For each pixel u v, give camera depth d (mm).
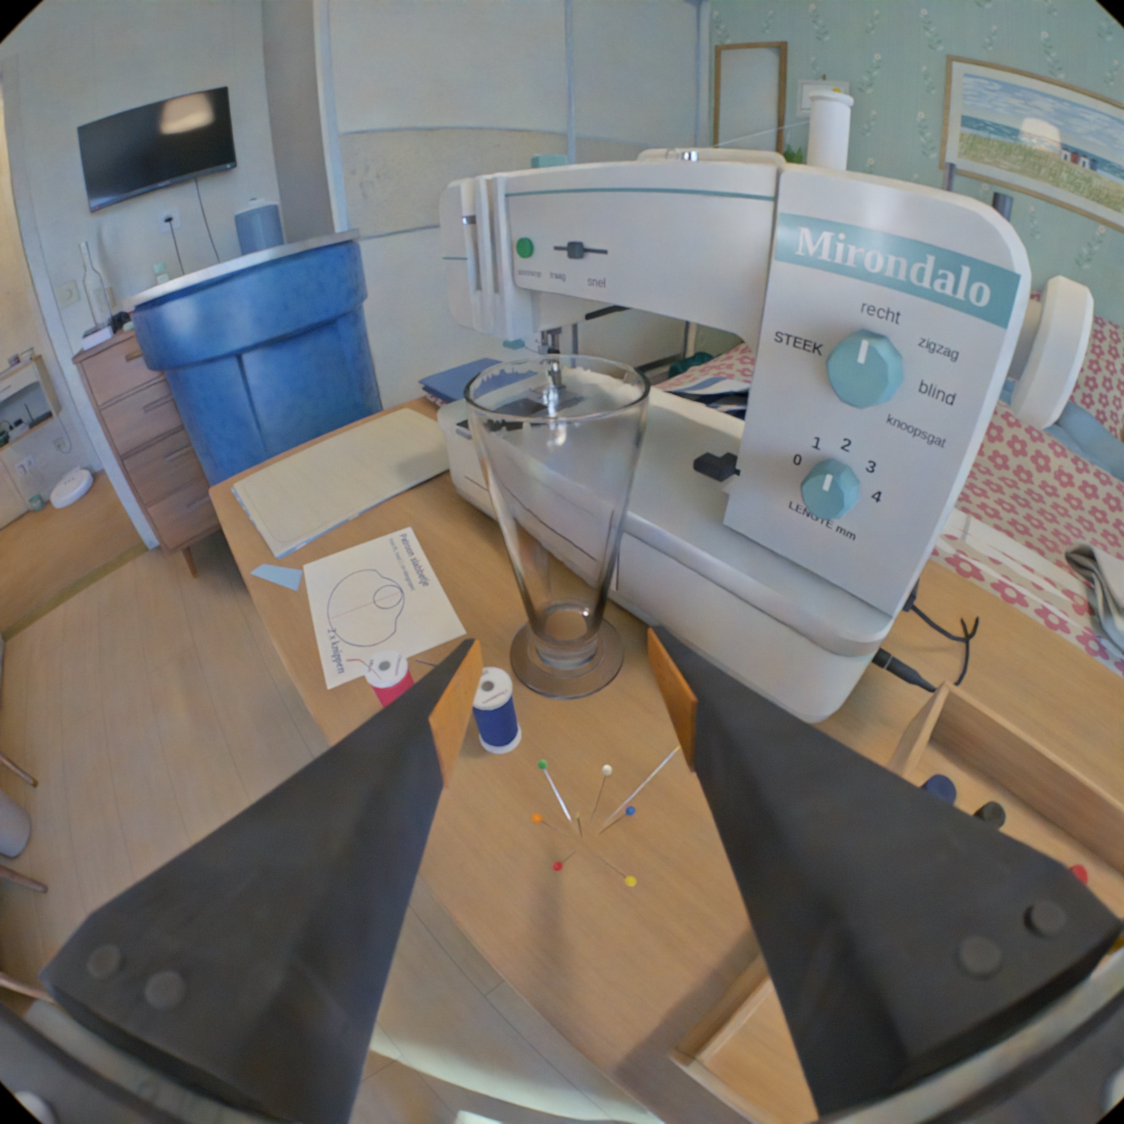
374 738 83
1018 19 582
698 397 771
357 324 1036
